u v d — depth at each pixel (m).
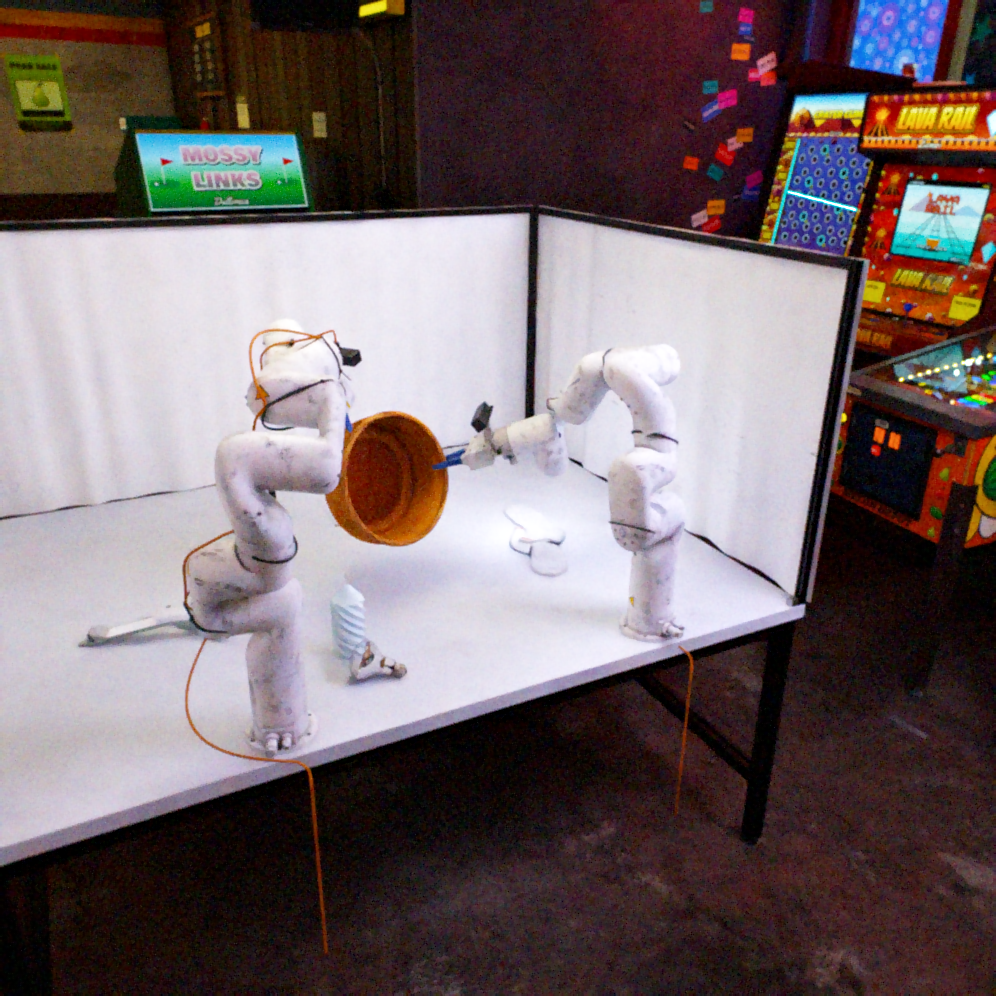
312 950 1.984
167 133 3.341
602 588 2.062
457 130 3.779
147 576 2.101
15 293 2.231
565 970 1.942
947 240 3.456
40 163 7.899
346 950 1.984
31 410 2.338
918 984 1.927
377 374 2.738
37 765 1.492
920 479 2.723
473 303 2.813
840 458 3.025
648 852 2.252
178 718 1.607
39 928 1.781
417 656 1.795
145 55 7.984
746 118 4.457
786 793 2.455
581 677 1.761
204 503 2.500
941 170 3.450
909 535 3.709
